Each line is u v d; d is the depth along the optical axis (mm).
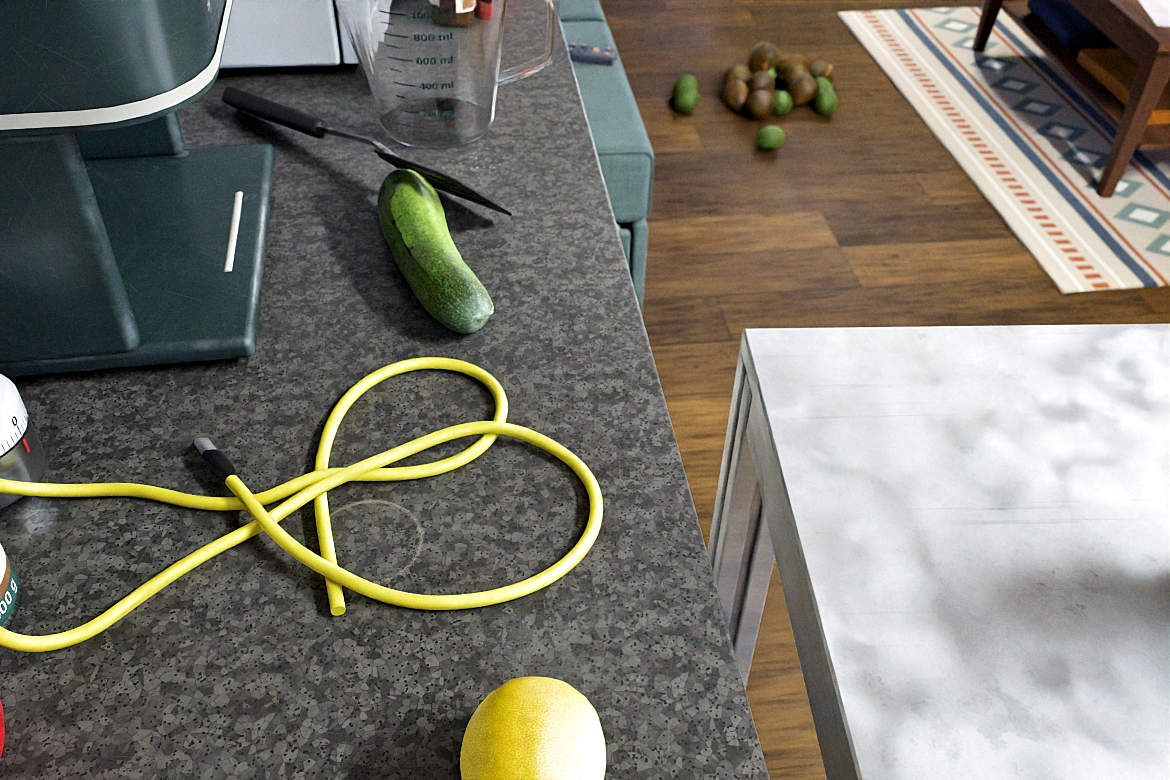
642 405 649
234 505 574
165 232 735
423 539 566
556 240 781
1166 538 548
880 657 490
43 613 526
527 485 597
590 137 899
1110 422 614
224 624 523
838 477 576
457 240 779
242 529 559
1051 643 498
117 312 620
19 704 488
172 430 624
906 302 2241
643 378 668
